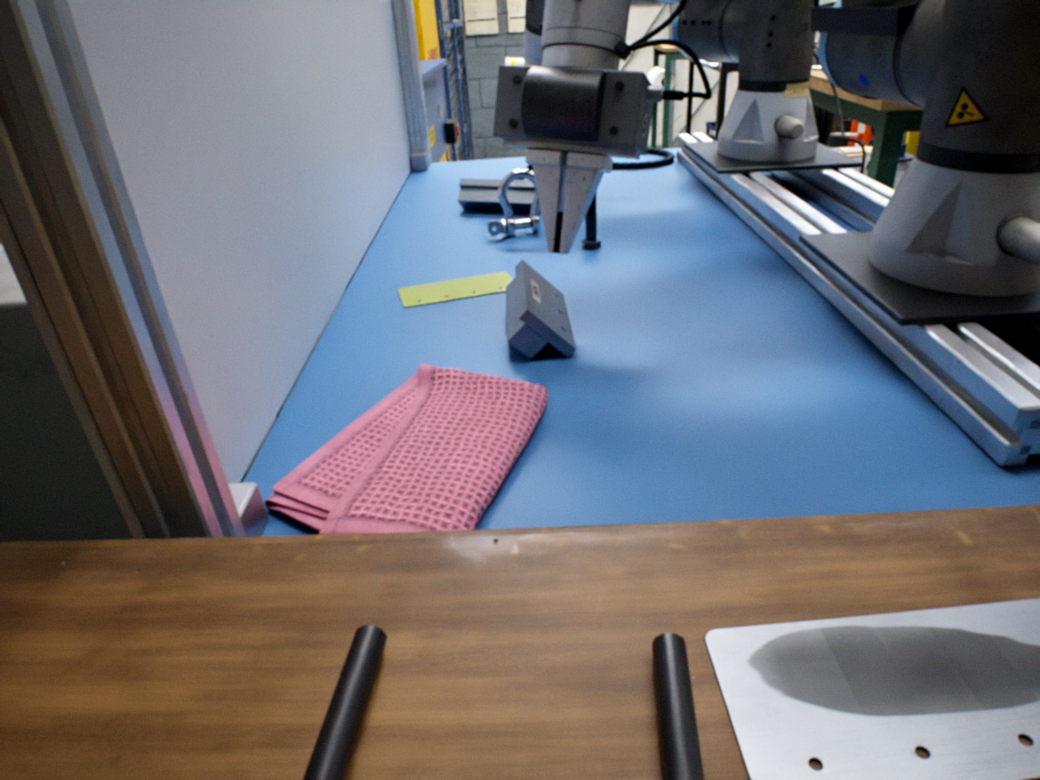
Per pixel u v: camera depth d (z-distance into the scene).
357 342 0.558
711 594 0.200
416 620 0.198
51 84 0.205
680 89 4.728
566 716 0.169
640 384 0.472
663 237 0.748
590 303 0.600
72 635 0.199
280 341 0.479
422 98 1.095
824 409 0.431
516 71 0.487
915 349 0.458
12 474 0.705
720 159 0.867
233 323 0.403
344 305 0.629
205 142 0.377
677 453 0.400
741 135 0.857
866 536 0.217
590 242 0.721
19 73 0.200
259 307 0.444
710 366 0.489
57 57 0.214
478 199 0.861
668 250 0.710
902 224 0.484
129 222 0.247
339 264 0.648
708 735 0.162
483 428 0.404
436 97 2.117
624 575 0.209
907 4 0.477
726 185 0.858
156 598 0.211
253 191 0.444
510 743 0.163
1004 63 0.407
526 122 0.478
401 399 0.451
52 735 0.170
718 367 0.487
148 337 0.256
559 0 0.469
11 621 0.204
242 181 0.426
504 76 0.491
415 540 0.228
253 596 0.210
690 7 0.887
